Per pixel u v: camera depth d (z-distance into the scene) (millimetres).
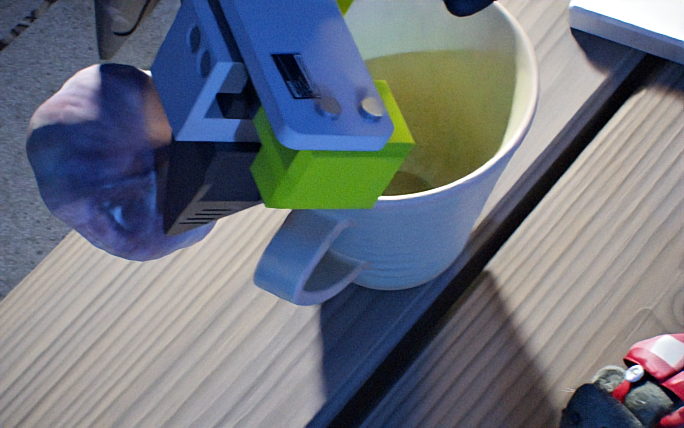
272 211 635
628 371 569
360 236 570
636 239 624
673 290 612
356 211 548
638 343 577
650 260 619
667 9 666
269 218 633
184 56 442
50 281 621
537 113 656
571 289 614
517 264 620
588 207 632
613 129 651
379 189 438
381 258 586
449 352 601
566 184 638
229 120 447
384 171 433
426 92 615
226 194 477
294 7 438
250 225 632
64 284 620
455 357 600
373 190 438
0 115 1637
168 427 588
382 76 614
